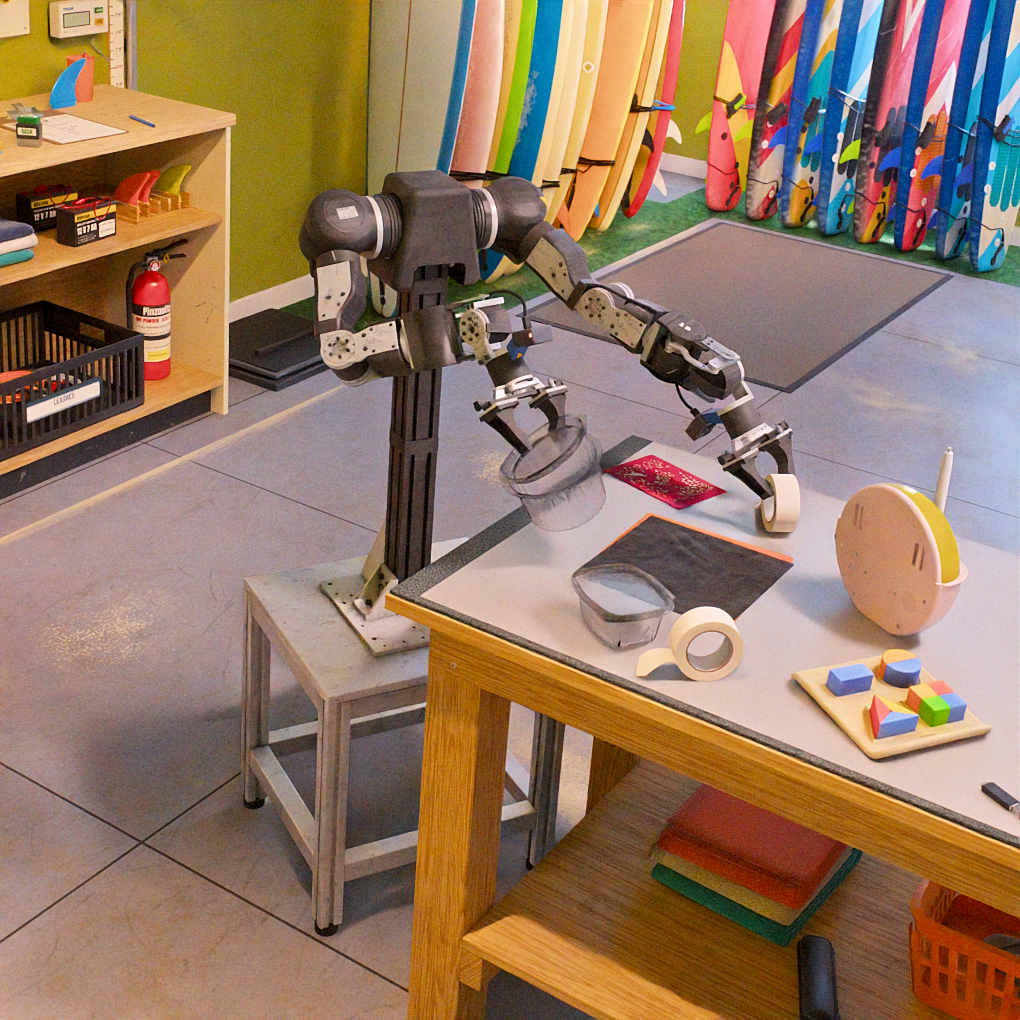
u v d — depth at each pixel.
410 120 5.273
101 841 2.830
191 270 4.555
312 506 4.121
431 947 2.335
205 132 4.388
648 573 2.235
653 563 2.264
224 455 4.376
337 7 5.414
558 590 2.177
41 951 2.567
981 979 2.279
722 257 6.449
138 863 2.782
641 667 1.987
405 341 2.299
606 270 6.195
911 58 6.531
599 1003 2.190
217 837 2.861
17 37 4.292
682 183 7.565
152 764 3.050
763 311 5.839
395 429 2.619
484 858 2.294
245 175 5.222
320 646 2.609
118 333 4.351
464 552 2.263
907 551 2.077
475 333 2.271
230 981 2.533
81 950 2.575
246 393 4.798
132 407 4.332
